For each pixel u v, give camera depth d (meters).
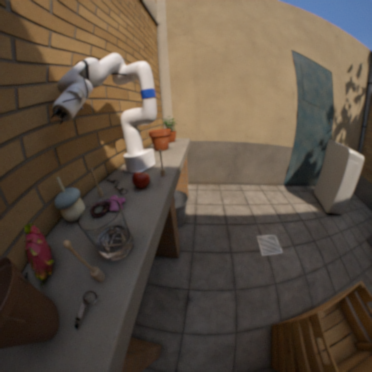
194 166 1.704
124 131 0.514
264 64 0.884
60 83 0.172
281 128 1.257
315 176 1.452
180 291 0.667
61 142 0.305
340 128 0.894
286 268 0.660
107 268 0.196
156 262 0.861
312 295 0.372
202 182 1.810
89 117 0.411
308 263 0.612
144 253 0.233
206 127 1.427
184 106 1.332
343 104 0.647
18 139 0.134
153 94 0.427
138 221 0.310
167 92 1.263
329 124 0.970
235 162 1.594
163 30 0.794
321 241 0.721
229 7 0.430
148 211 0.343
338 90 0.574
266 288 0.585
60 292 0.122
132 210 0.348
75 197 0.284
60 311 0.086
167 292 0.663
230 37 0.768
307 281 0.491
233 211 1.288
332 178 0.911
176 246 0.801
